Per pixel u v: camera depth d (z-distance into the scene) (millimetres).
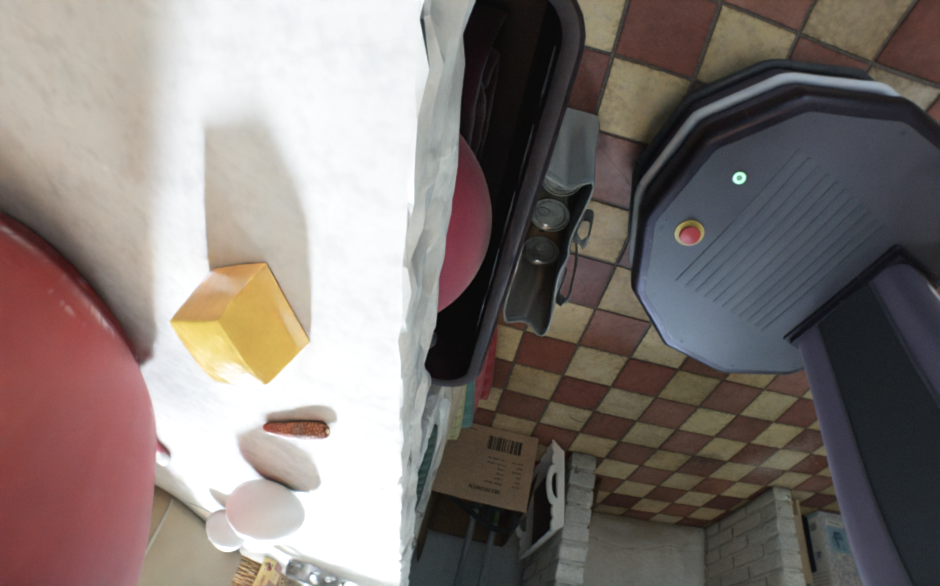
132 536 143
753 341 793
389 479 217
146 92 93
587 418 1527
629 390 1376
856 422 543
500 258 521
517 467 1587
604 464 1731
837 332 649
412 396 175
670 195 643
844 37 606
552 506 1479
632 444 1590
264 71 85
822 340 676
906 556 411
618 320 1187
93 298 165
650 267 737
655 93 781
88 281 165
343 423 184
